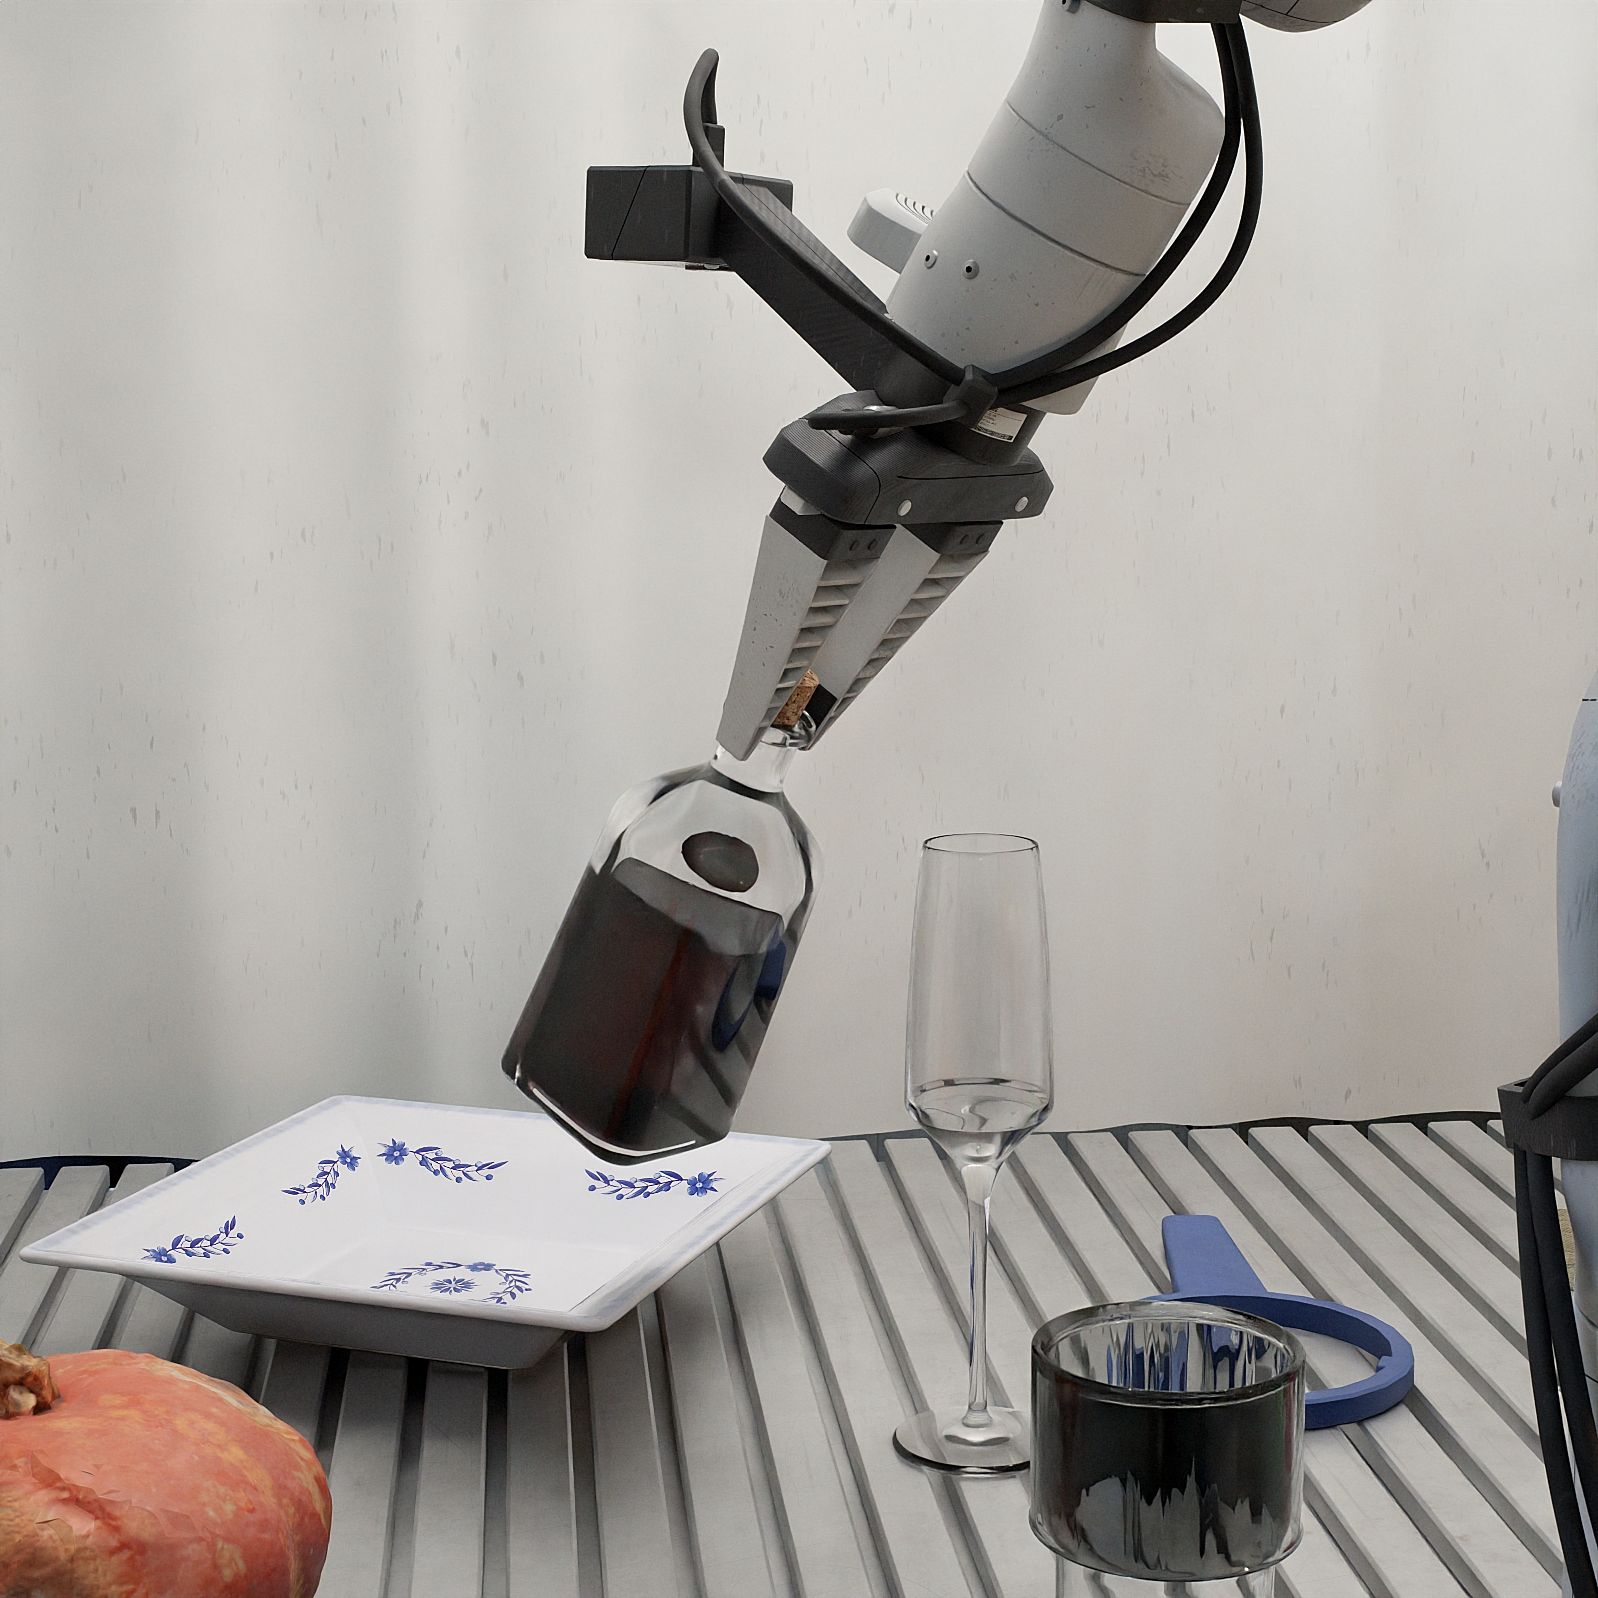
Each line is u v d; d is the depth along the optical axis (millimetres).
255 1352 1180
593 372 1403
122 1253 1157
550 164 1383
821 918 1457
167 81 1358
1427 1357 1148
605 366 1405
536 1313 1054
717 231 985
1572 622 1472
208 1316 1165
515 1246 1267
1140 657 1460
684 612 1428
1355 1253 1301
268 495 1402
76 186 1369
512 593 1420
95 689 1410
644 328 1408
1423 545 1467
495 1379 1163
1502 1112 651
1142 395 1438
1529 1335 627
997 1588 937
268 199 1381
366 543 1411
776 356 1407
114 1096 1445
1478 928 1504
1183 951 1482
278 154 1380
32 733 1415
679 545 1423
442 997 1445
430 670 1418
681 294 1402
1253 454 1447
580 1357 1188
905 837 1464
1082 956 1472
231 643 1403
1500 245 1445
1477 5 1425
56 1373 860
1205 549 1447
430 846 1431
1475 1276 1249
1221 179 916
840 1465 1070
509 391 1403
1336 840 1482
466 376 1403
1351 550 1457
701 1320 1197
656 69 1387
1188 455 1442
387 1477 1031
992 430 933
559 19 1373
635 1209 1271
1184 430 1441
